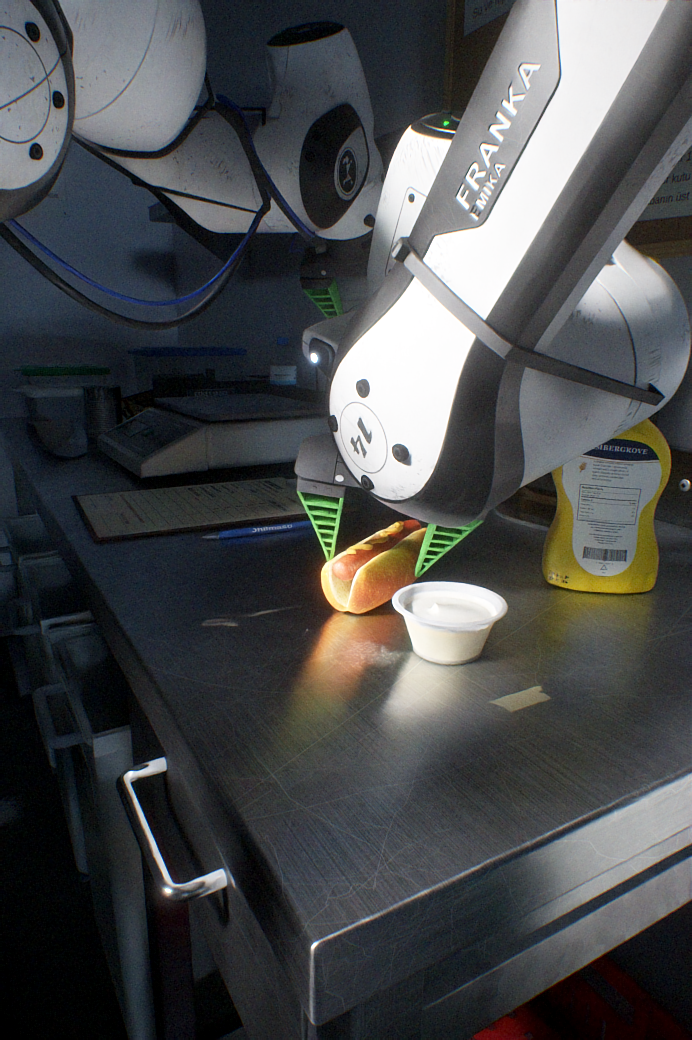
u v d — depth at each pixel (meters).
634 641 0.509
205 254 2.137
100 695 1.148
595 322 0.283
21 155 0.255
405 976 0.284
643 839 0.352
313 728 0.396
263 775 0.354
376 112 1.266
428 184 0.319
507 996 0.435
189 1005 0.793
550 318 0.222
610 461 0.570
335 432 0.298
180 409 1.144
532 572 0.654
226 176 0.588
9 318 2.214
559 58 0.184
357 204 0.679
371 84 1.268
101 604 0.587
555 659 0.481
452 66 1.054
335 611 0.561
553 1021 0.895
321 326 0.463
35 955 1.276
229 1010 1.038
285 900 0.278
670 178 0.770
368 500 0.926
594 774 0.356
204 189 0.602
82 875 1.310
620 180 0.186
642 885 0.486
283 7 1.517
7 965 1.257
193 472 1.039
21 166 0.258
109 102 0.372
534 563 0.679
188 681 0.448
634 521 0.580
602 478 0.576
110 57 0.349
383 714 0.411
